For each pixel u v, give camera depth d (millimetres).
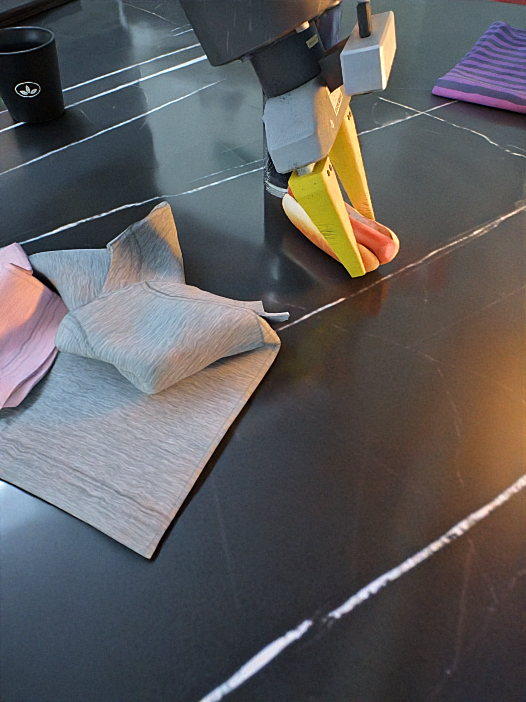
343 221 368
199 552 283
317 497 304
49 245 467
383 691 240
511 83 678
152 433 329
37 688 242
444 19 877
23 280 362
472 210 500
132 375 350
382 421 340
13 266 357
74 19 885
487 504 301
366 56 301
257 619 261
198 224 487
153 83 705
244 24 301
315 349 382
